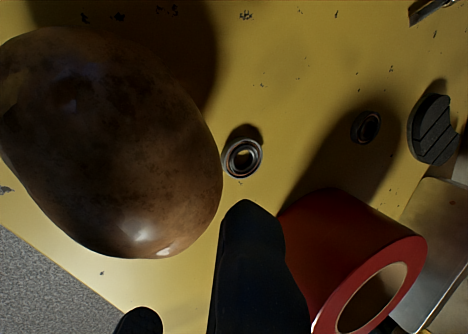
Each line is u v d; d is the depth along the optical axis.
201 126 0.095
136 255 0.091
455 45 0.217
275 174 0.189
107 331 0.881
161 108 0.080
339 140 0.205
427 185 0.292
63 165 0.070
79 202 0.074
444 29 0.202
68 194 0.073
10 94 0.066
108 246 0.084
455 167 0.334
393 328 0.332
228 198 0.179
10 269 0.641
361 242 0.161
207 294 0.216
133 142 0.074
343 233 0.171
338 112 0.190
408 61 0.200
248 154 0.170
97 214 0.076
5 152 0.070
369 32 0.170
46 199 0.075
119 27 0.109
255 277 0.054
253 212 0.078
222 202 0.178
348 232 0.170
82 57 0.069
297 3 0.139
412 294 0.303
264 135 0.169
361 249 0.157
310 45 0.155
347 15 0.157
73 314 0.787
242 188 0.181
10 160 0.070
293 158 0.190
